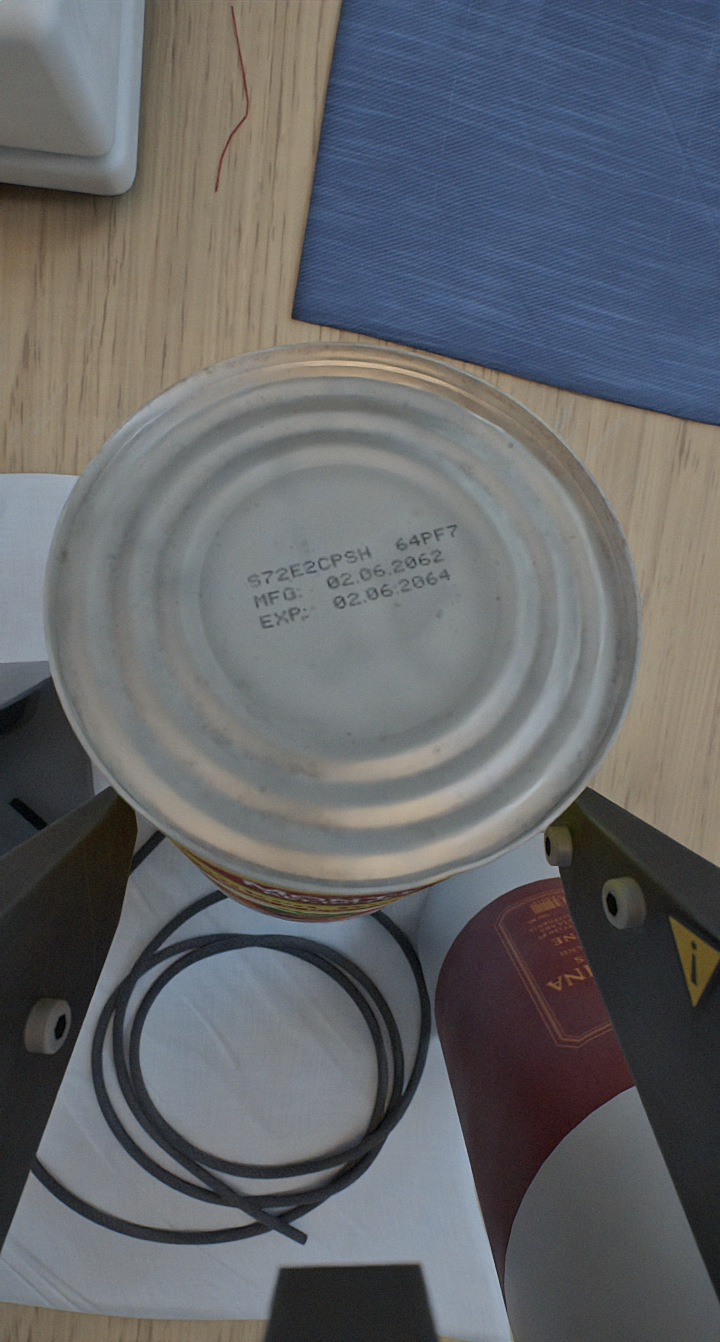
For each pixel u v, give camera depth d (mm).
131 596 98
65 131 194
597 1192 125
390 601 101
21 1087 90
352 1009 280
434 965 235
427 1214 292
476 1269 297
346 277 243
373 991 275
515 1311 133
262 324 246
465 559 105
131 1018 276
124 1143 279
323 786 92
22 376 245
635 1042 99
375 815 91
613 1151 128
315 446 108
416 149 239
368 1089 284
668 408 253
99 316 244
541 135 241
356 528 105
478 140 240
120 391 247
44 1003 93
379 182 240
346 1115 285
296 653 98
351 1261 294
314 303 244
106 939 112
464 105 239
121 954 273
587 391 252
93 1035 277
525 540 106
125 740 92
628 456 257
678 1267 107
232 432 107
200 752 92
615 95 240
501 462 110
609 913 97
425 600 102
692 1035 86
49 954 95
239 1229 288
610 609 104
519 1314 131
